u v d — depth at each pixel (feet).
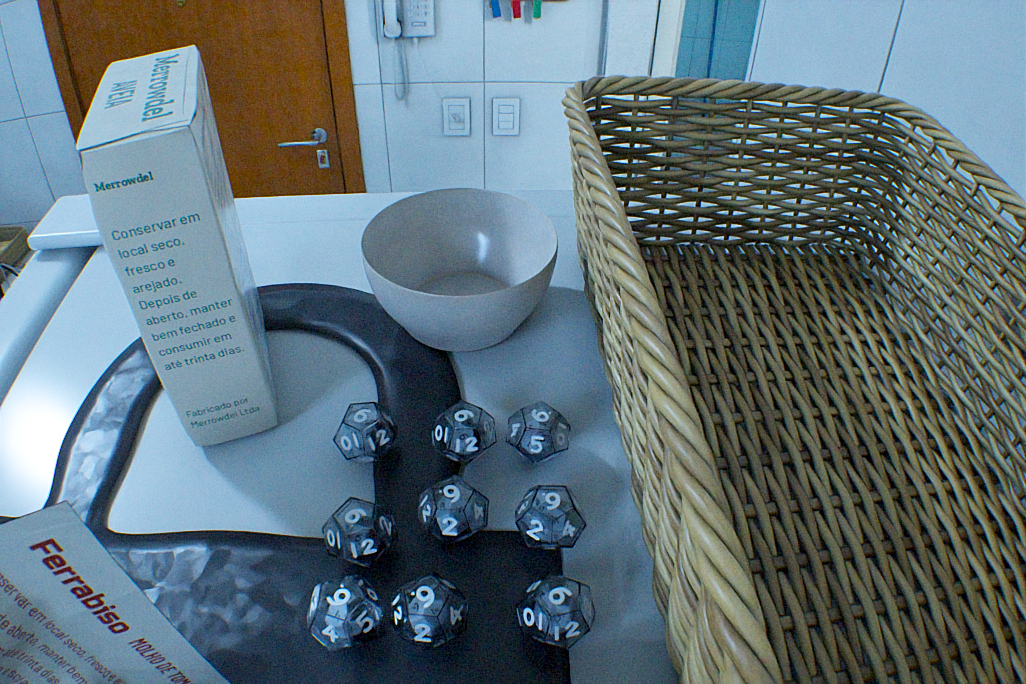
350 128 6.440
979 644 0.720
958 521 0.893
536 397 1.066
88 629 0.514
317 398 1.048
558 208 1.492
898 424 1.016
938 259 1.118
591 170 0.900
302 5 5.605
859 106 1.211
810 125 1.242
